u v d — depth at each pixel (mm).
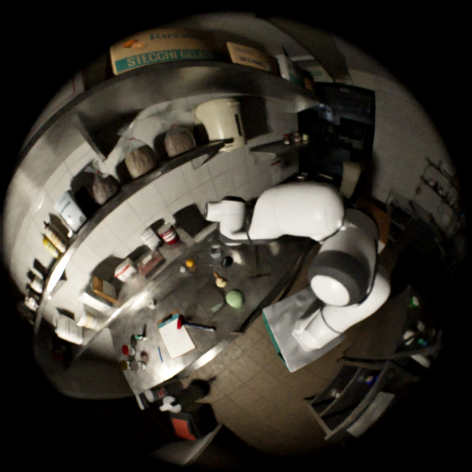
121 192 403
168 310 842
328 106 3743
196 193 929
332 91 1561
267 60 246
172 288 964
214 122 546
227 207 440
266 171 1338
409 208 837
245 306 785
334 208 157
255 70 254
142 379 453
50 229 179
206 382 980
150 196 701
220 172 973
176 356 603
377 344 436
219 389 905
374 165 1305
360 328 873
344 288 125
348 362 623
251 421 514
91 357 550
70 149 165
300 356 484
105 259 619
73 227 314
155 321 789
